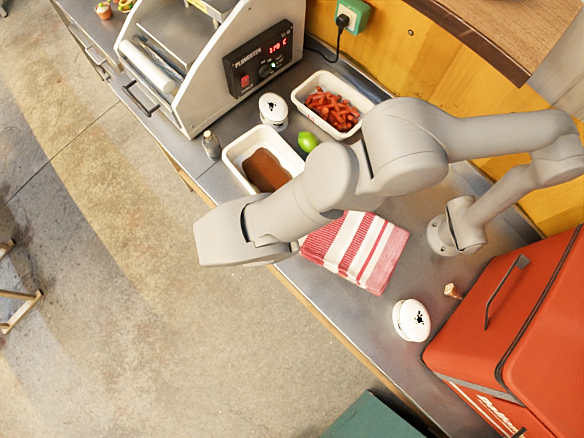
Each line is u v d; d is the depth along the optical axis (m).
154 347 1.484
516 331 0.426
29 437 1.297
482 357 0.456
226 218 0.423
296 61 0.887
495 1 0.306
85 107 1.871
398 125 0.257
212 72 0.676
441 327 0.690
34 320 1.485
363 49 0.830
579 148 0.298
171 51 0.660
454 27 0.300
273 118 0.786
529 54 0.283
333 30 0.827
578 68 0.410
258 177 0.791
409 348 0.689
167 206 1.691
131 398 1.405
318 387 1.456
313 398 1.441
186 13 0.698
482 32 0.287
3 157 1.761
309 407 1.428
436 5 0.296
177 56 0.656
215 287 1.579
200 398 1.423
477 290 0.677
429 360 0.639
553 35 0.297
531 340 0.391
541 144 0.268
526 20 0.300
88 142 1.796
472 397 0.567
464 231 0.635
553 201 0.651
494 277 0.646
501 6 0.304
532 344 0.389
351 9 0.649
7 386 1.367
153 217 1.672
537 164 0.333
